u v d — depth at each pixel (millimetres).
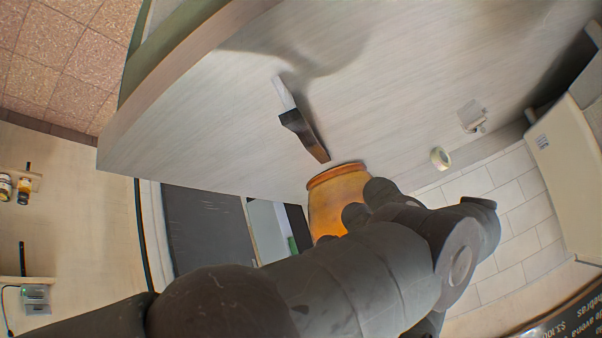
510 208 510
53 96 798
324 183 404
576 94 240
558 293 385
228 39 127
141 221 1186
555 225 432
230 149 252
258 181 368
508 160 532
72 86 827
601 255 228
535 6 131
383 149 407
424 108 298
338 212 368
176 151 219
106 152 181
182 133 197
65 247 830
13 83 560
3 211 544
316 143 221
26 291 438
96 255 984
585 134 245
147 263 1105
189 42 147
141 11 321
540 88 349
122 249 1154
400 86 232
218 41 130
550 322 366
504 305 465
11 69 498
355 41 159
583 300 320
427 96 268
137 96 168
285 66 165
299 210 778
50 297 634
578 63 268
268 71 165
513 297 458
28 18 393
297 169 371
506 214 512
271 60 155
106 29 689
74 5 505
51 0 415
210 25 140
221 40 129
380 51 175
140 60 234
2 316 333
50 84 730
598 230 241
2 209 541
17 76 552
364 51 171
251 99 188
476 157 567
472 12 143
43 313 465
